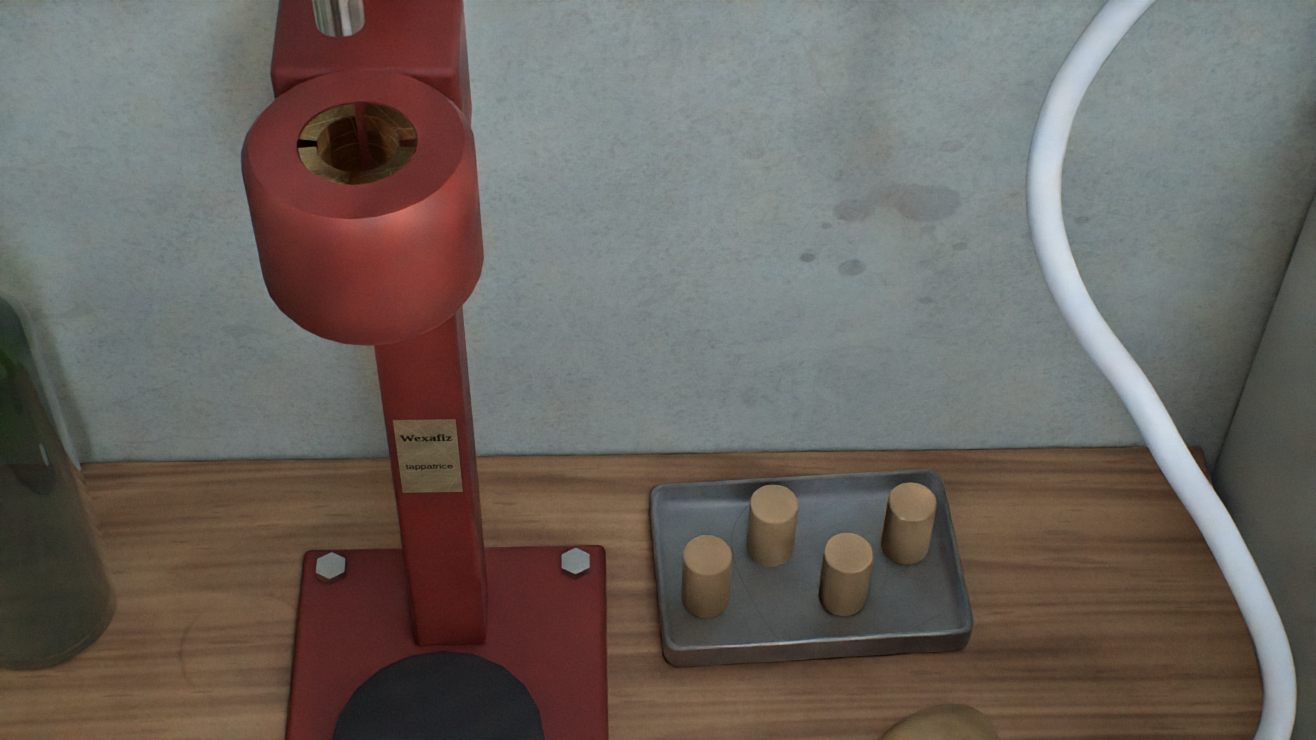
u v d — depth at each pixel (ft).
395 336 2.155
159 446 3.541
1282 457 3.287
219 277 3.225
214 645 3.310
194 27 2.845
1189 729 3.235
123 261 3.192
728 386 3.462
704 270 3.242
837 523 3.460
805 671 3.290
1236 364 3.456
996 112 3.005
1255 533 3.427
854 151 3.056
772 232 3.181
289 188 2.056
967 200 3.141
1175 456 2.222
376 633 3.280
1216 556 2.268
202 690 3.257
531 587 3.339
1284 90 2.992
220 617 3.343
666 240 3.188
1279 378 3.296
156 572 3.398
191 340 3.336
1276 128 3.049
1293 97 3.003
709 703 3.251
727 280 3.262
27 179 3.056
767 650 3.263
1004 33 2.893
